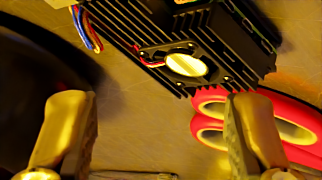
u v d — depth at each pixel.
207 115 0.297
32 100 0.271
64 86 0.284
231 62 0.226
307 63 0.253
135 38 0.226
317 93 0.274
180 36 0.216
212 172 0.406
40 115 0.274
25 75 0.270
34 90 0.272
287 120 0.280
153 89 0.313
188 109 0.324
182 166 0.410
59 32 0.283
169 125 0.351
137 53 0.237
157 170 0.432
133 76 0.305
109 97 0.336
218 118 0.297
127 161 0.430
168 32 0.217
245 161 0.142
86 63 0.305
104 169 0.461
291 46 0.244
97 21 0.222
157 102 0.326
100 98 0.340
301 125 0.282
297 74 0.263
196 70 0.232
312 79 0.264
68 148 0.141
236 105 0.162
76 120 0.152
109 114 0.359
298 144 0.303
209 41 0.216
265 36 0.239
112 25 0.222
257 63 0.226
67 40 0.288
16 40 0.272
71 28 0.276
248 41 0.223
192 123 0.319
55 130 0.148
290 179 0.135
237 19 0.223
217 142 0.334
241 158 0.145
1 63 0.265
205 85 0.251
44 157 0.139
